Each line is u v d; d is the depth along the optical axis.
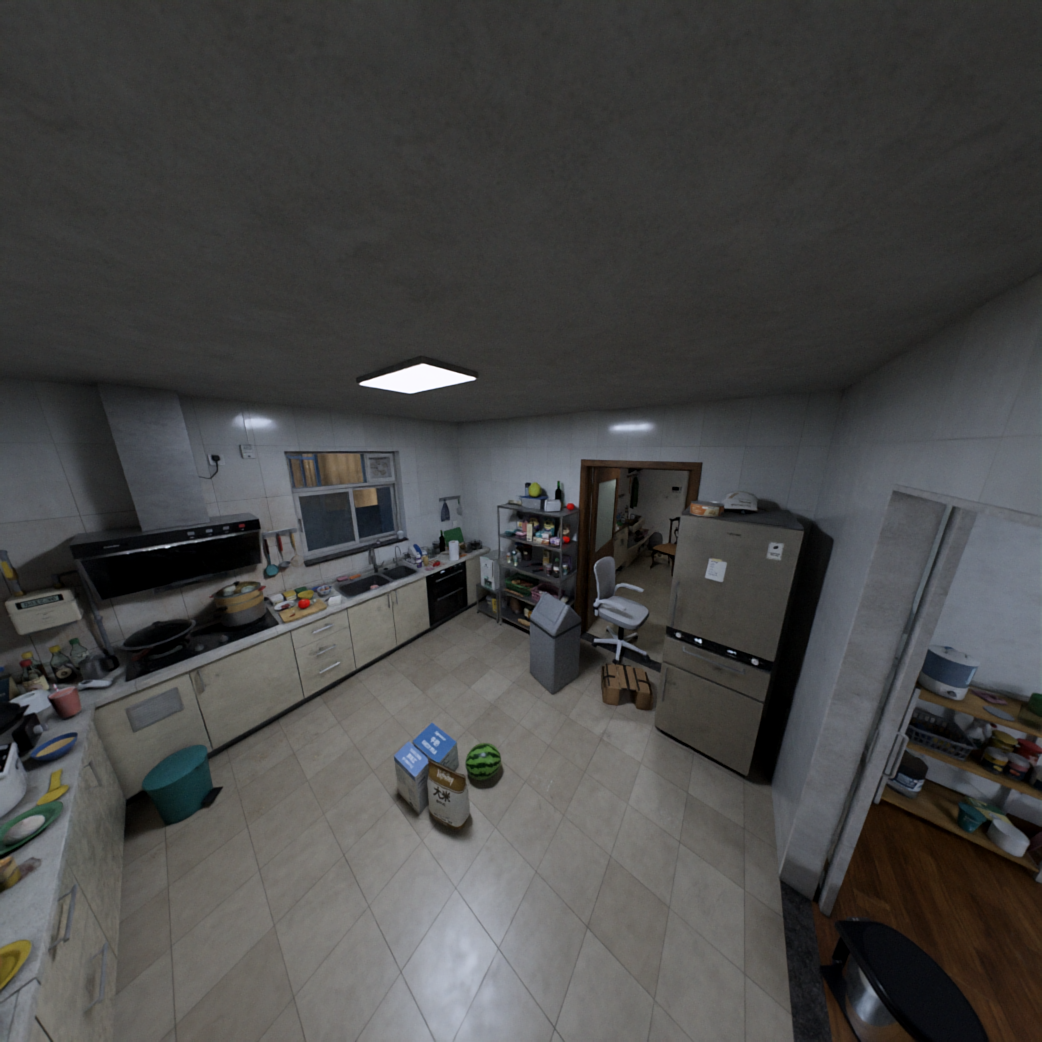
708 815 1.747
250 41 0.269
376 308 0.778
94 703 1.582
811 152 0.368
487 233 0.507
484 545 4.143
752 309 0.778
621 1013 1.132
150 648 1.778
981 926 1.342
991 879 1.489
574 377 1.513
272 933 1.317
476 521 4.157
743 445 2.151
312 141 0.356
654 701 2.539
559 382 1.626
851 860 1.557
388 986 1.188
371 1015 1.127
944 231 0.500
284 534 2.620
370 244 0.535
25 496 1.646
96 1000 0.951
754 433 2.100
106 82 0.299
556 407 2.584
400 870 1.516
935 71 0.289
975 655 1.673
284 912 1.377
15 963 0.770
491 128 0.341
